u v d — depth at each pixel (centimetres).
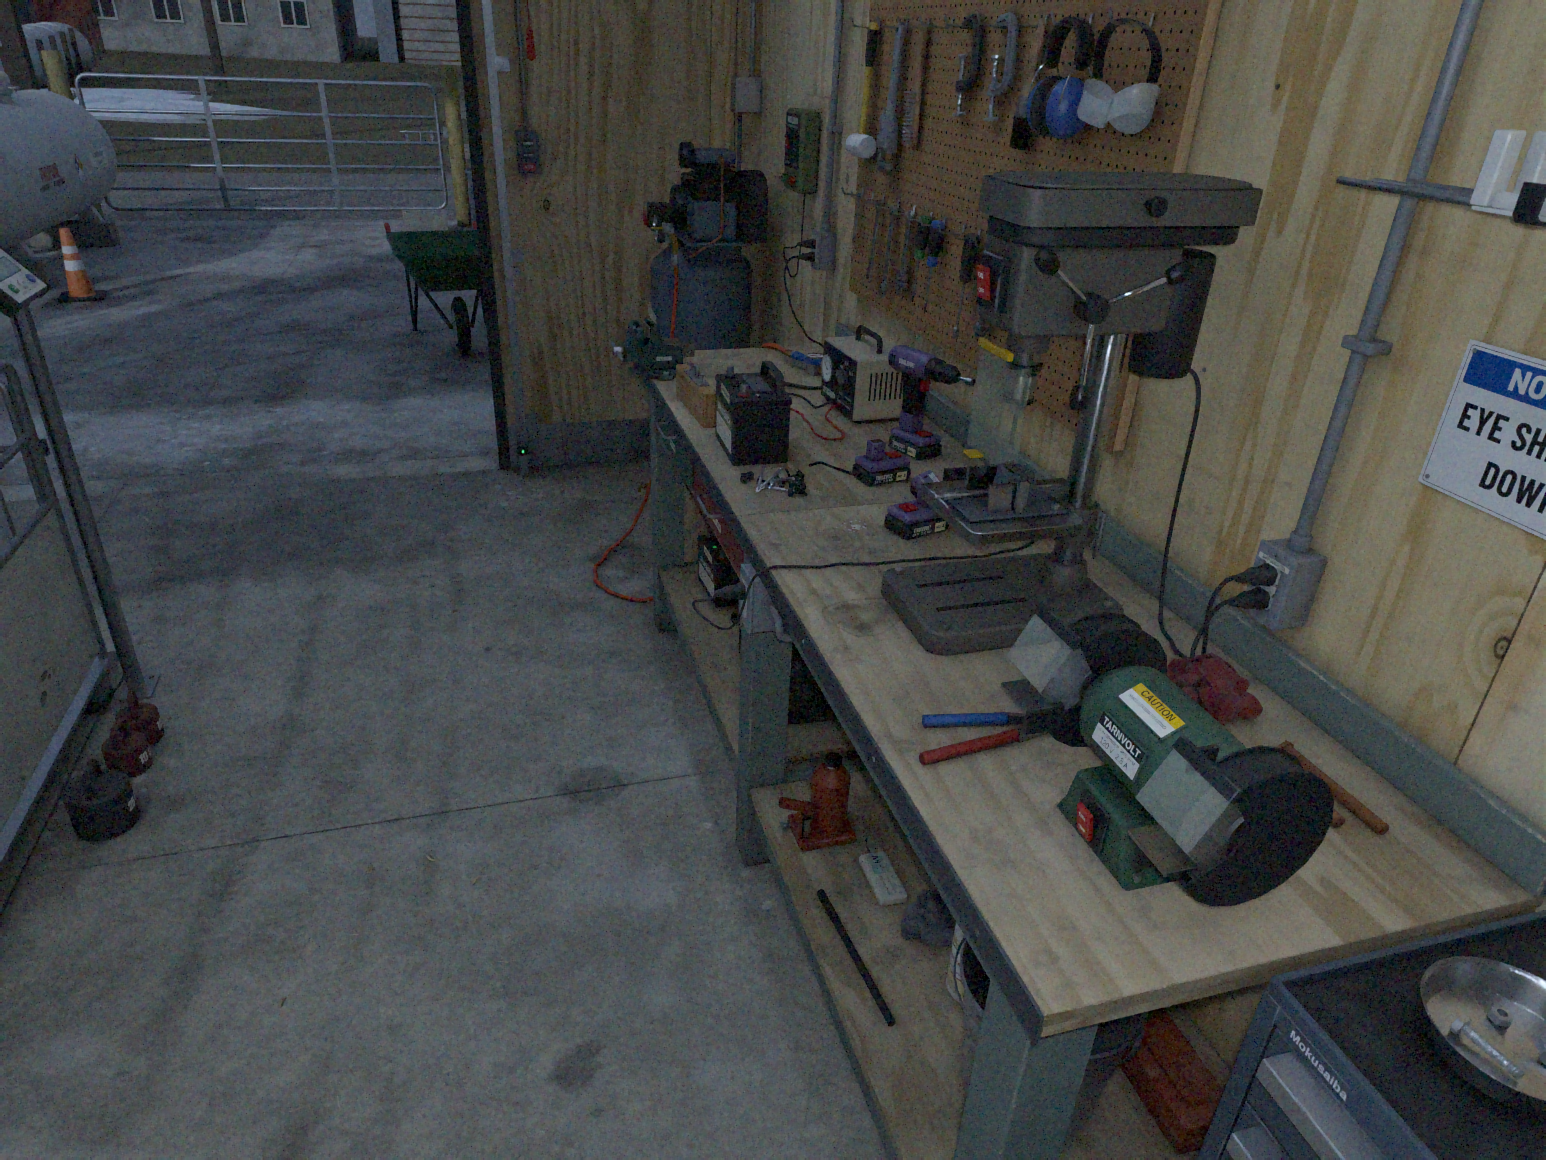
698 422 246.2
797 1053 194.6
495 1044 193.8
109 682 294.3
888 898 195.9
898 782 127.9
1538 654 114.0
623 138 401.6
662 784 263.5
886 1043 169.8
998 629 155.4
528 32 359.9
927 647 155.4
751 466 221.8
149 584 346.3
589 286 424.7
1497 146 98.9
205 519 393.2
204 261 816.1
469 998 202.8
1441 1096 84.8
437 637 323.2
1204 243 138.3
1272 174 144.2
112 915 218.0
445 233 646.7
